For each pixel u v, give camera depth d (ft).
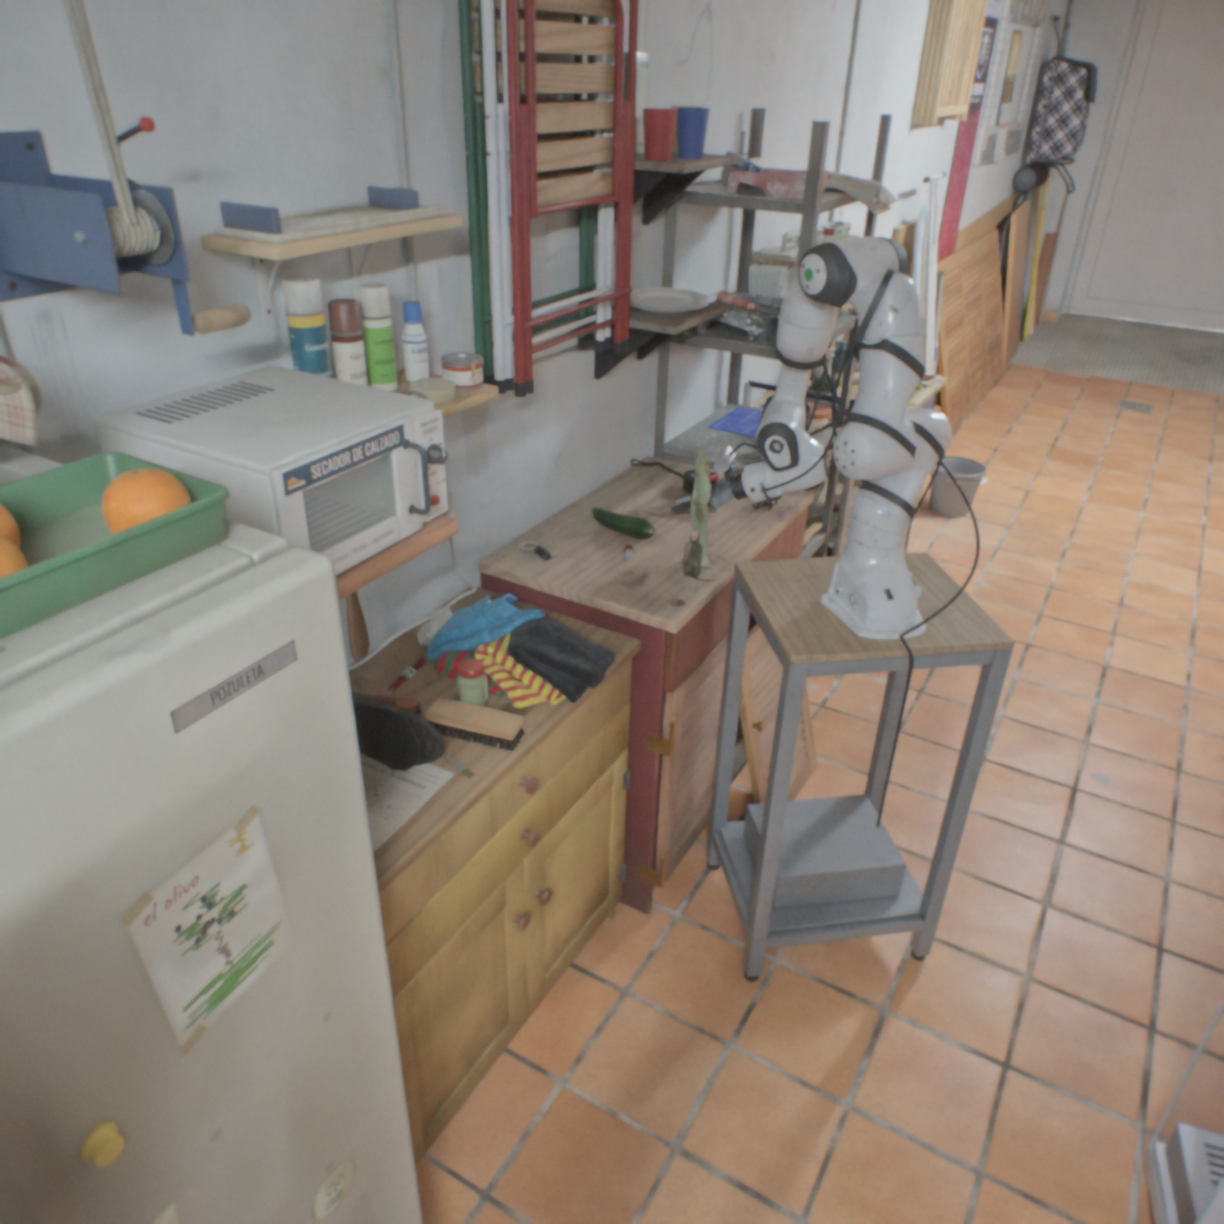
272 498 3.680
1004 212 21.462
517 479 7.268
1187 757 9.665
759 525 7.639
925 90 13.314
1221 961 7.444
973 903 7.904
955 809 6.598
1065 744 9.805
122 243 3.385
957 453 17.181
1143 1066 6.642
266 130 4.571
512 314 6.654
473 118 5.606
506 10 5.226
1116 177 23.242
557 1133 6.129
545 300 6.696
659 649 6.476
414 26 5.192
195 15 4.117
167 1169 2.938
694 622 6.618
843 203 7.895
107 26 3.816
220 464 3.748
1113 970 7.345
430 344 5.998
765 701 8.325
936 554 13.579
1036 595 12.584
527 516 7.534
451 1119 6.193
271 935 3.065
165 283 4.331
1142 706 10.428
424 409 4.312
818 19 9.827
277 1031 3.230
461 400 5.311
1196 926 7.746
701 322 7.546
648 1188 5.843
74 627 2.457
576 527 7.526
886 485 5.957
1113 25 21.420
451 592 6.916
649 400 8.828
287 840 3.011
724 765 7.584
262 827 2.896
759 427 6.643
